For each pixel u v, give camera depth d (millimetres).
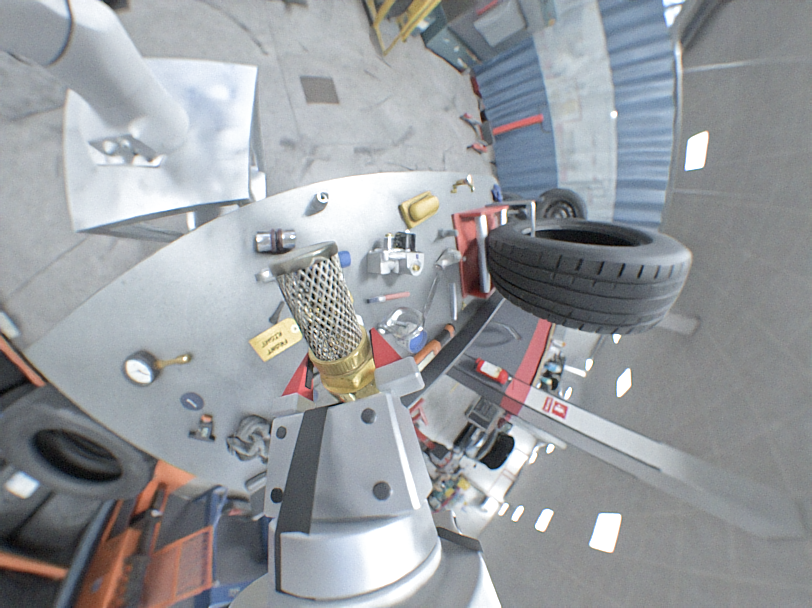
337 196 293
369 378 102
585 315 239
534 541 1569
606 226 339
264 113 536
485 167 2132
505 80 1135
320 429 51
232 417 232
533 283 323
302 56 462
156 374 122
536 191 1894
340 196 296
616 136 690
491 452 4525
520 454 7474
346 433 51
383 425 51
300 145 754
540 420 1158
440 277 549
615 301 184
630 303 165
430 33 712
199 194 193
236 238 201
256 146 409
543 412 1123
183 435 155
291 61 448
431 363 623
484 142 1682
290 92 558
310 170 856
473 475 7429
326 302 72
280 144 679
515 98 1238
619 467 506
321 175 911
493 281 520
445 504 6390
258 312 252
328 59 558
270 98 511
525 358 1782
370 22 499
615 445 568
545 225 519
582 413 923
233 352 230
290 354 307
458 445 4713
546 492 2846
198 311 179
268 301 261
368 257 368
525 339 2026
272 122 590
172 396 148
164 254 126
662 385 1015
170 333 147
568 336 5747
